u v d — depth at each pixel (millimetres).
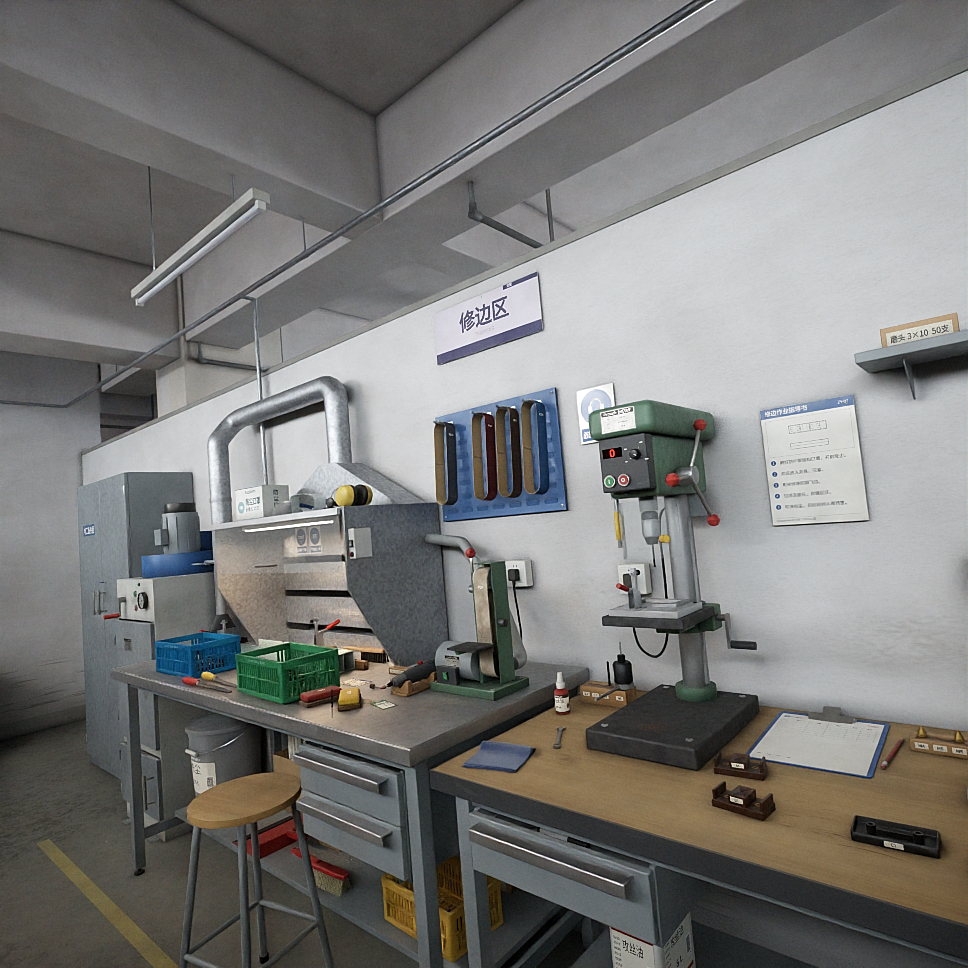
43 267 3648
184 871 2499
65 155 2914
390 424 2518
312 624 2872
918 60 2766
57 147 2852
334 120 2648
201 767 2529
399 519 2170
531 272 2037
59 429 5066
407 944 1651
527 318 2038
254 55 2377
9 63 1754
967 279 1285
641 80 2032
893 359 1266
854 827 939
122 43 2001
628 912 1043
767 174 1546
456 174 2497
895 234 1368
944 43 2674
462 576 2254
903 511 1362
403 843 1388
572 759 1317
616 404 1831
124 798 3043
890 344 1261
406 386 2452
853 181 1422
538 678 1817
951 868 833
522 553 2069
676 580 1540
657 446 1371
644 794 1126
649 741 1269
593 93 2076
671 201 1714
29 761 4046
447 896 1829
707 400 1650
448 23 2340
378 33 2359
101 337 3846
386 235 2946
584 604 1909
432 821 1457
